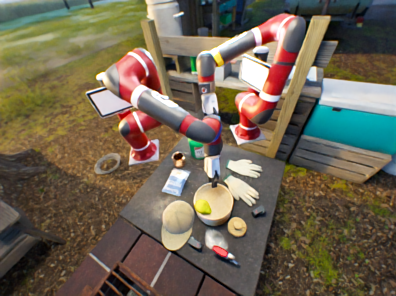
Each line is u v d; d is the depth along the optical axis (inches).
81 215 60.54
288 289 41.55
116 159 77.81
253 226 34.03
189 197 39.83
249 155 46.86
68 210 62.43
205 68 29.71
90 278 30.76
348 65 120.18
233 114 93.36
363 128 47.33
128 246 33.89
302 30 26.23
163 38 55.64
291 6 158.55
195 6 191.60
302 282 42.20
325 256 45.38
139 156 48.55
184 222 33.00
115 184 68.47
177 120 22.70
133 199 40.92
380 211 51.76
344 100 45.50
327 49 37.84
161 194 41.11
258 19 248.21
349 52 135.48
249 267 29.47
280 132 55.36
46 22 471.05
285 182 61.66
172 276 29.79
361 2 137.28
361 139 49.64
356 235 48.02
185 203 35.89
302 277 42.86
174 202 36.33
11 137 99.34
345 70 115.54
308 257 45.59
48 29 383.26
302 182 61.00
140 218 37.47
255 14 271.40
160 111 22.78
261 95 34.35
